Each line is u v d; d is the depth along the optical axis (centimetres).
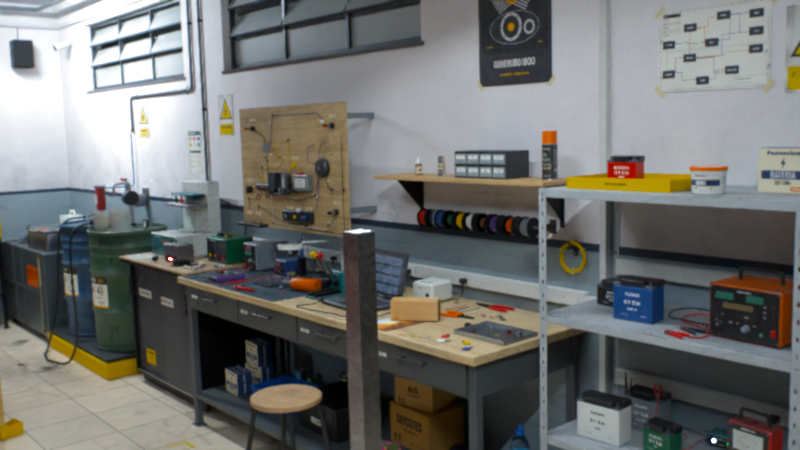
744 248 277.9
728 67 275.6
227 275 444.8
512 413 369.2
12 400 526.3
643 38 299.6
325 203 422.4
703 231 288.9
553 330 319.9
